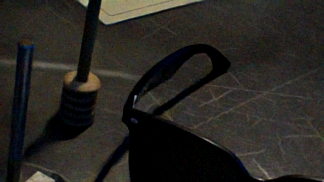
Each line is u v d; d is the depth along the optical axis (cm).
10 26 53.0
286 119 50.1
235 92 51.4
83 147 44.7
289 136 48.8
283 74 54.1
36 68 49.8
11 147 35.5
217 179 39.0
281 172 45.9
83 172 43.1
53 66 50.3
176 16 57.6
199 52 49.1
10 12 54.3
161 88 50.4
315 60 56.2
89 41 43.4
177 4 58.7
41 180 39.6
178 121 48.1
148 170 40.7
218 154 38.4
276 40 57.4
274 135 48.6
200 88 51.1
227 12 59.4
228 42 56.1
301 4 62.5
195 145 38.7
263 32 58.0
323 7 62.7
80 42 52.9
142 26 55.8
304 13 61.4
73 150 44.4
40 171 42.6
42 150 43.9
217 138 47.4
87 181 42.6
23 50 32.5
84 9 56.2
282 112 50.6
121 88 49.7
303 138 48.8
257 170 45.7
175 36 55.5
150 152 40.1
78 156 44.1
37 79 48.9
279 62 55.2
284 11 61.1
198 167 39.1
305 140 48.7
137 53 53.0
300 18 60.6
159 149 39.8
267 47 56.5
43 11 55.1
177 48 54.3
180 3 58.9
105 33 54.3
